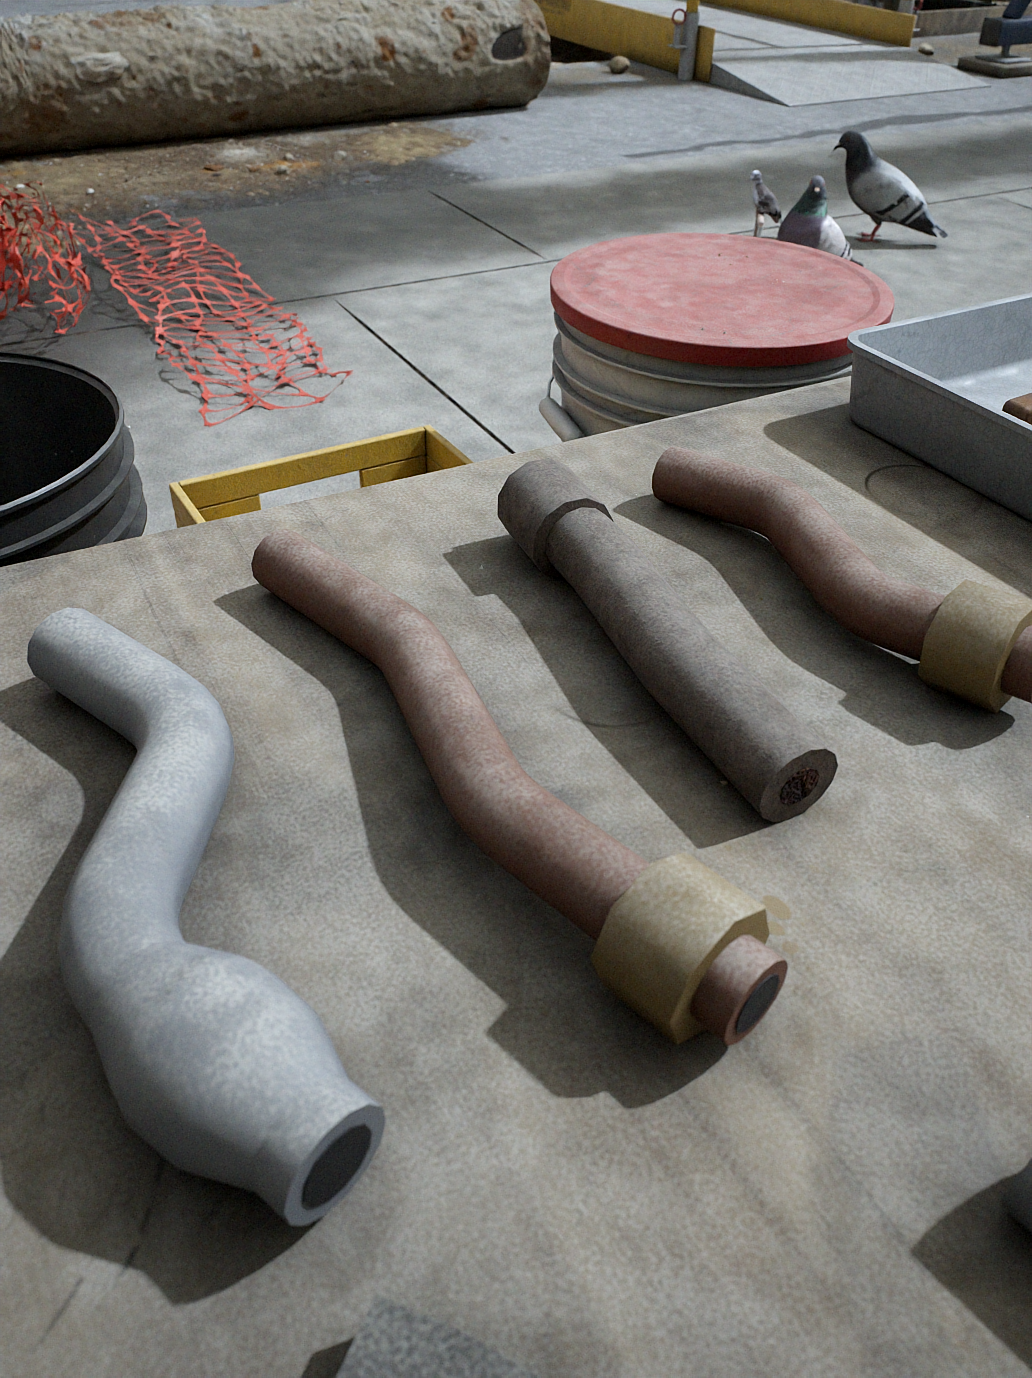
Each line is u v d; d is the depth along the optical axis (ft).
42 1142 0.981
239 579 1.700
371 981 1.123
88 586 1.676
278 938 1.163
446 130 10.387
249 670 1.522
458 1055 1.058
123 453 2.677
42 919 1.176
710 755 1.341
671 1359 0.854
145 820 1.121
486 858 1.258
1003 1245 0.927
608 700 1.486
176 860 1.112
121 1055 0.902
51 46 8.853
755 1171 0.973
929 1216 0.945
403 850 1.265
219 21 9.461
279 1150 0.849
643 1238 0.926
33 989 1.107
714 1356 0.856
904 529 1.861
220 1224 0.928
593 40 14.091
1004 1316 0.883
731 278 3.457
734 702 1.315
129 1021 0.914
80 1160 0.969
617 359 3.203
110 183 8.668
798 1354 0.858
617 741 1.421
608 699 1.488
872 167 7.613
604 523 1.625
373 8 10.070
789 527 1.677
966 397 1.887
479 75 10.628
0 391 2.968
